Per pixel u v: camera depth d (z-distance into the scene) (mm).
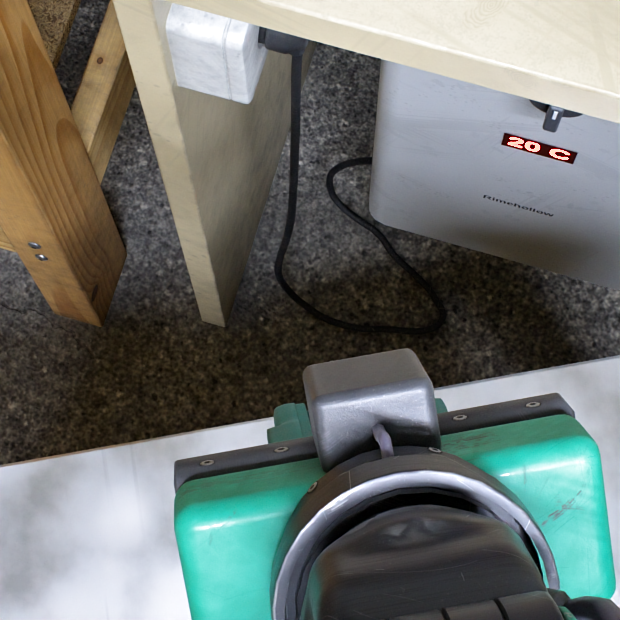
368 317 1386
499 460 410
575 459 410
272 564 410
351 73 1445
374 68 1446
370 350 1378
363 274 1396
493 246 1287
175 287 1394
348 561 353
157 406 1367
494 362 1374
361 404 411
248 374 1373
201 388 1371
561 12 642
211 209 1130
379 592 340
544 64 636
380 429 407
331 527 379
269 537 408
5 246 1215
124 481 790
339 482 383
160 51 833
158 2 792
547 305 1387
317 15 643
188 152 983
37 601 776
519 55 637
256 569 410
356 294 1391
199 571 409
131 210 1413
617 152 1038
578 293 1390
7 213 1113
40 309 1390
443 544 354
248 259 1400
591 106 647
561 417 430
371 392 411
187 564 410
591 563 417
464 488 378
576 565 416
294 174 1098
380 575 345
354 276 1395
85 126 1177
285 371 1374
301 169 1421
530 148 1072
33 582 778
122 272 1398
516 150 1084
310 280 1395
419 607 337
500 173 1133
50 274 1251
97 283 1315
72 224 1176
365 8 643
